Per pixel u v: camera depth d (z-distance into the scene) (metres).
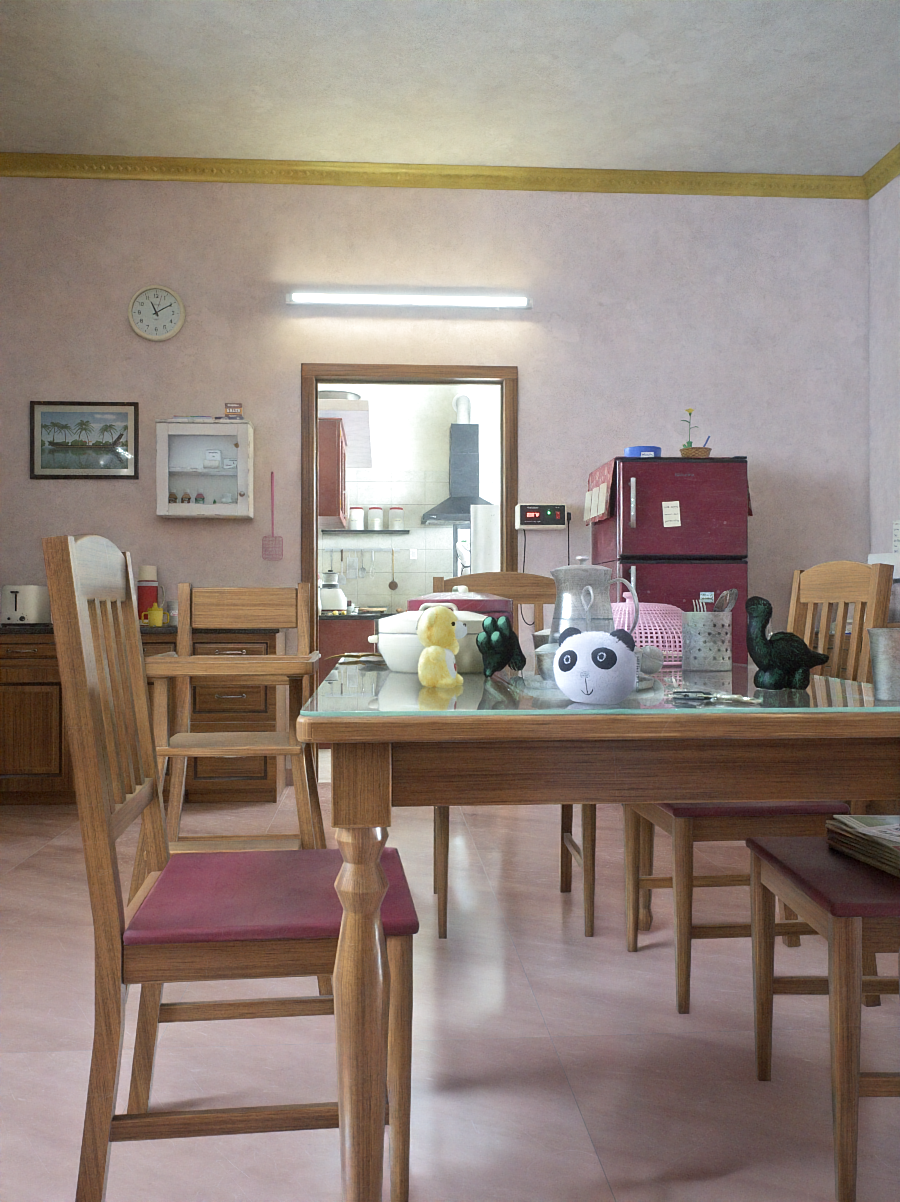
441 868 2.685
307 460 5.014
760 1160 1.608
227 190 5.001
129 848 3.704
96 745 1.357
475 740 1.214
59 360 4.945
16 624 4.562
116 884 1.366
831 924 1.500
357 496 8.869
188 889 1.552
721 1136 1.681
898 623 4.104
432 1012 2.198
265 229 5.013
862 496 5.212
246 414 5.005
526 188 5.091
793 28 3.832
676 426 5.149
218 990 2.326
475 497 8.688
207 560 4.990
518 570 5.092
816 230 5.200
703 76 4.178
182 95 4.327
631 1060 1.964
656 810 2.352
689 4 3.679
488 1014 2.187
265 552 5.000
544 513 4.969
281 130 4.645
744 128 4.632
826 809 2.209
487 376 5.075
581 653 1.287
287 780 5.001
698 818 2.194
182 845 2.274
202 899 1.499
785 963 2.498
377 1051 1.254
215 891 1.541
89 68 4.110
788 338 5.189
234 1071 1.919
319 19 3.770
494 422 8.958
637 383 5.136
